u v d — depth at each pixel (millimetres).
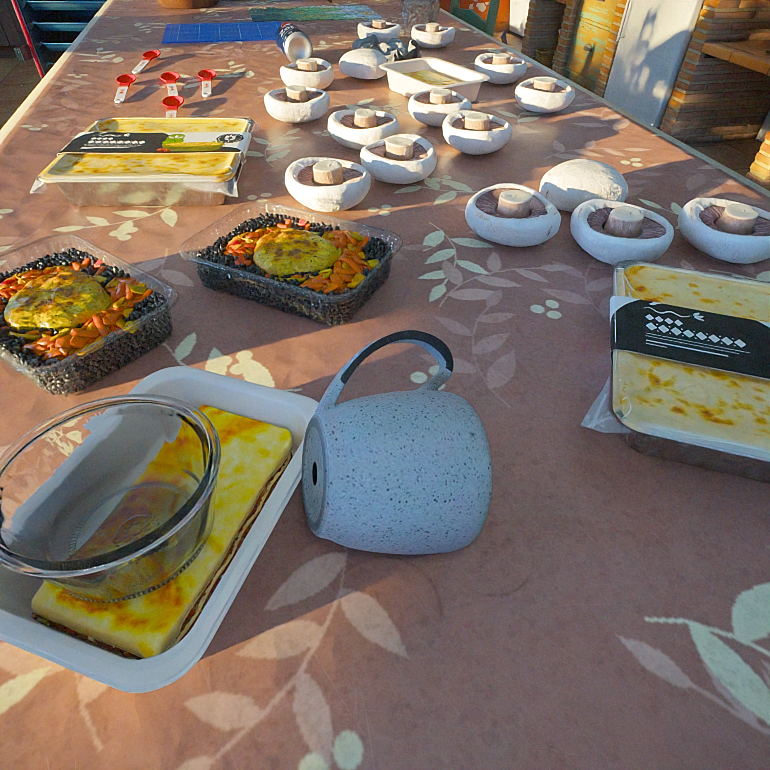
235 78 1043
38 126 809
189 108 902
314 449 278
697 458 349
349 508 248
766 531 324
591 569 304
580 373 427
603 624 281
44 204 627
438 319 477
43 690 254
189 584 273
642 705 251
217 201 626
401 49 1146
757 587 297
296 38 1079
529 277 531
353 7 1646
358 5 1674
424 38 1222
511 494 341
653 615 285
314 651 269
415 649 270
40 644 234
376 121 760
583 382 420
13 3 2467
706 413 342
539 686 257
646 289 450
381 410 265
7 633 237
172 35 1304
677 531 323
